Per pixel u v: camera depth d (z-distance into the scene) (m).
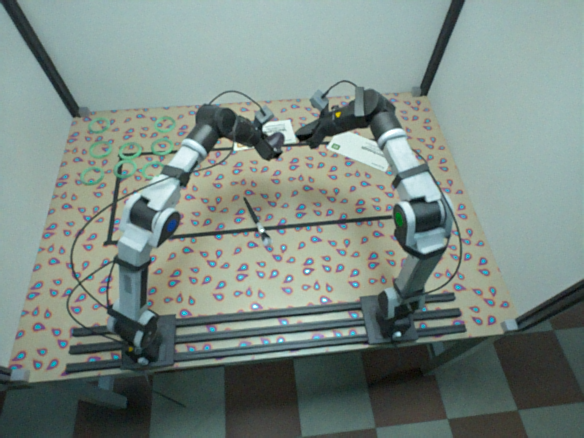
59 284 1.085
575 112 0.812
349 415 1.586
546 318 0.933
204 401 1.607
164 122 1.415
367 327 1.006
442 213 0.693
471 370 1.683
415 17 1.250
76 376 0.961
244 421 1.570
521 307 1.039
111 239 1.161
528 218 0.983
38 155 1.181
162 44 1.240
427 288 1.092
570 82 0.819
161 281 1.094
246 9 1.172
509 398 1.627
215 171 1.300
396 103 1.482
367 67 1.396
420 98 1.498
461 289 1.092
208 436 1.541
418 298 0.880
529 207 0.976
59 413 1.577
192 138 0.790
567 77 0.826
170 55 1.276
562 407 1.611
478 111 1.166
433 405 1.609
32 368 0.969
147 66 1.302
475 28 1.147
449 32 1.276
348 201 1.243
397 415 1.588
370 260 1.136
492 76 1.084
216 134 0.817
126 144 1.345
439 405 1.609
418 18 1.254
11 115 1.066
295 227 1.191
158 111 1.444
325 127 0.875
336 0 1.176
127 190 1.255
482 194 1.180
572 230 0.845
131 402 1.601
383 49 1.339
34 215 1.135
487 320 1.047
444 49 1.329
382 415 1.587
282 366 1.683
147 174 1.290
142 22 1.173
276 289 1.086
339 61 1.363
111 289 1.080
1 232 0.988
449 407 1.606
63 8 1.115
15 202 1.053
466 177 1.264
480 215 1.200
